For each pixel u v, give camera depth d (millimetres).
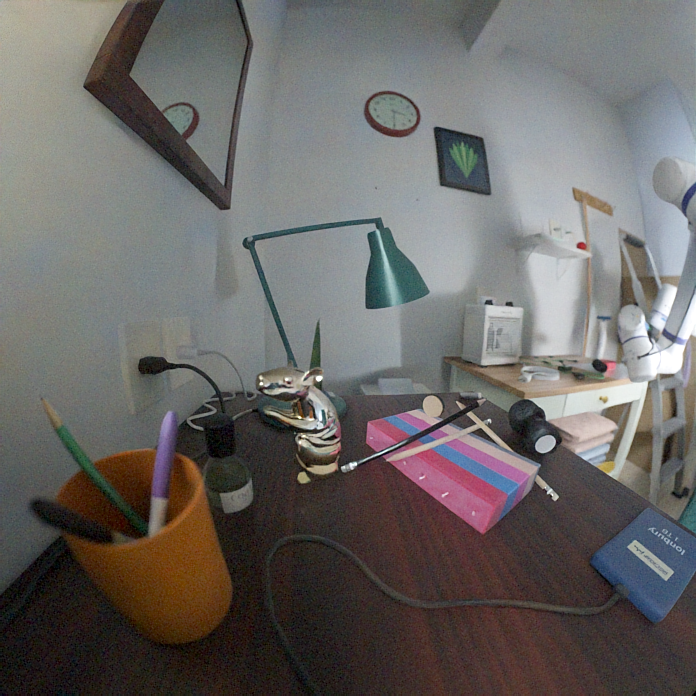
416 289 430
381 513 203
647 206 940
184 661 64
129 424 270
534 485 204
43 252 142
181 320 403
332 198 1041
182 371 407
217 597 95
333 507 213
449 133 965
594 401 632
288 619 103
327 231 1063
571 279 1090
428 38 870
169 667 57
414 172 1021
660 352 419
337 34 878
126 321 273
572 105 901
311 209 1048
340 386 1160
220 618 94
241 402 477
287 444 331
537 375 695
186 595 78
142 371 291
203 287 503
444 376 1159
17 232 111
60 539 112
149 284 318
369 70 927
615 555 80
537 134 962
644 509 109
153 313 333
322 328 1122
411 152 1006
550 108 921
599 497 153
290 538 170
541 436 244
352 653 81
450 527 175
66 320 178
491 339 933
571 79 853
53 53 69
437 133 964
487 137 981
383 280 437
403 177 1026
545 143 969
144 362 290
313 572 141
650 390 849
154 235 316
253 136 732
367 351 1138
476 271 1089
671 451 627
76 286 188
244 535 173
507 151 990
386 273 433
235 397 502
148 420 313
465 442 261
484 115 959
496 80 910
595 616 54
